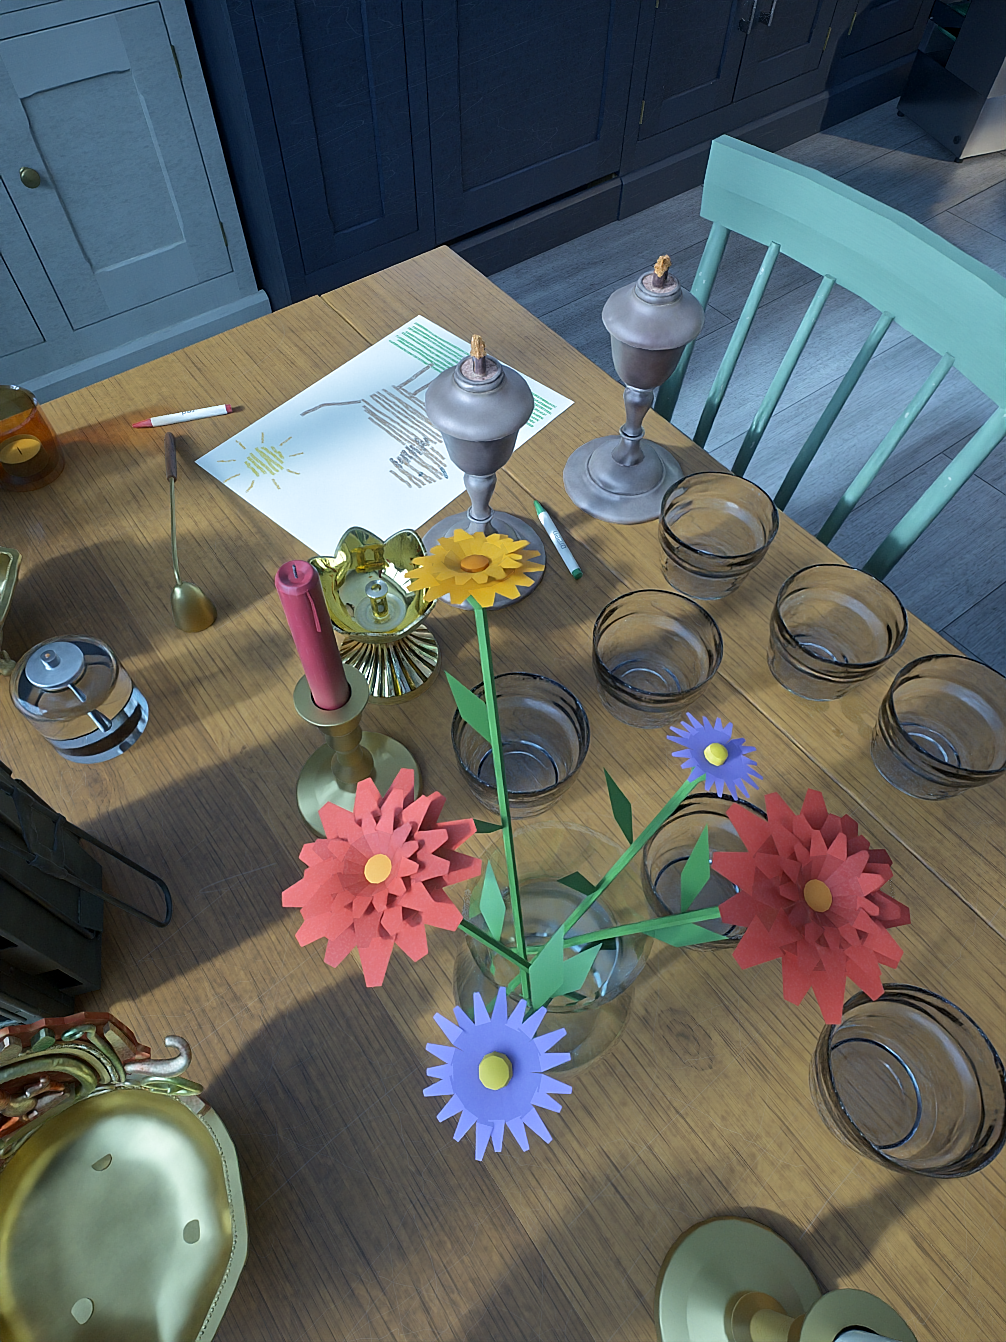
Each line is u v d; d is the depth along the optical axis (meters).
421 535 0.729
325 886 0.265
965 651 1.577
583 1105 0.489
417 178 1.922
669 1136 0.481
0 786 0.405
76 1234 0.432
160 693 0.640
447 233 2.072
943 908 0.553
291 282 1.906
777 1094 0.493
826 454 1.864
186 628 0.668
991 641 1.590
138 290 1.858
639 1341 0.432
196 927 0.544
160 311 1.919
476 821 0.355
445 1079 0.207
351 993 0.522
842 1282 0.446
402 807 0.273
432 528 0.724
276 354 0.862
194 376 0.842
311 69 1.638
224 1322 0.436
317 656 0.439
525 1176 0.470
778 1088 0.495
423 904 0.254
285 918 0.547
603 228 2.351
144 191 1.739
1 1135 0.393
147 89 1.615
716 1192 0.467
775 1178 0.470
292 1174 0.470
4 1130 0.393
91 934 0.509
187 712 0.631
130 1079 0.416
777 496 0.944
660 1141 0.480
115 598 0.690
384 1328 0.434
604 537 0.728
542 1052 0.206
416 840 0.266
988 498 1.791
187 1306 0.410
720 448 1.874
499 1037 0.209
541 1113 0.487
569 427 0.804
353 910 0.259
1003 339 0.702
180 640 0.667
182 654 0.660
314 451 0.785
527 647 0.665
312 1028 0.511
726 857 0.250
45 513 0.740
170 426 0.802
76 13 1.478
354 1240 0.454
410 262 0.951
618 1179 0.470
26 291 1.725
